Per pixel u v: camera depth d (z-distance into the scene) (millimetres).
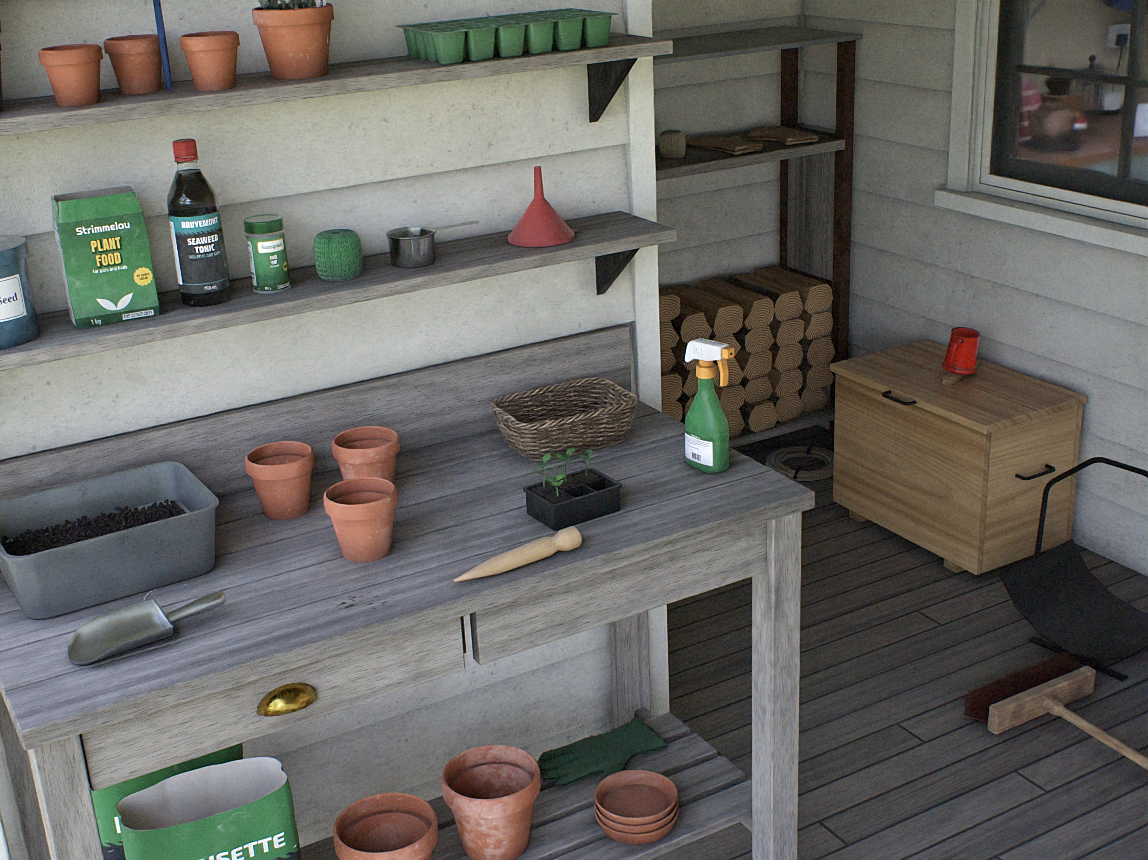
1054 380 4022
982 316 4201
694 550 2300
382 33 2368
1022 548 3931
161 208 2266
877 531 4202
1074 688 3296
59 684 1887
